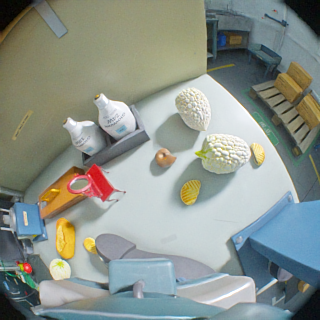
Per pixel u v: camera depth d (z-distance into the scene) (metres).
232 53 1.485
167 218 0.259
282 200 0.188
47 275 0.229
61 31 0.093
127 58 0.238
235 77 1.281
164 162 0.276
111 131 0.264
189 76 0.360
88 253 0.270
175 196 0.271
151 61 0.270
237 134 0.276
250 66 1.300
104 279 0.234
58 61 0.155
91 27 0.125
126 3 0.097
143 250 0.247
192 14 0.150
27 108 0.191
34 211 0.334
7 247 0.188
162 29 0.187
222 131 0.289
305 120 0.702
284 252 0.074
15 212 0.240
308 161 0.719
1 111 0.123
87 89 0.267
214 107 0.315
